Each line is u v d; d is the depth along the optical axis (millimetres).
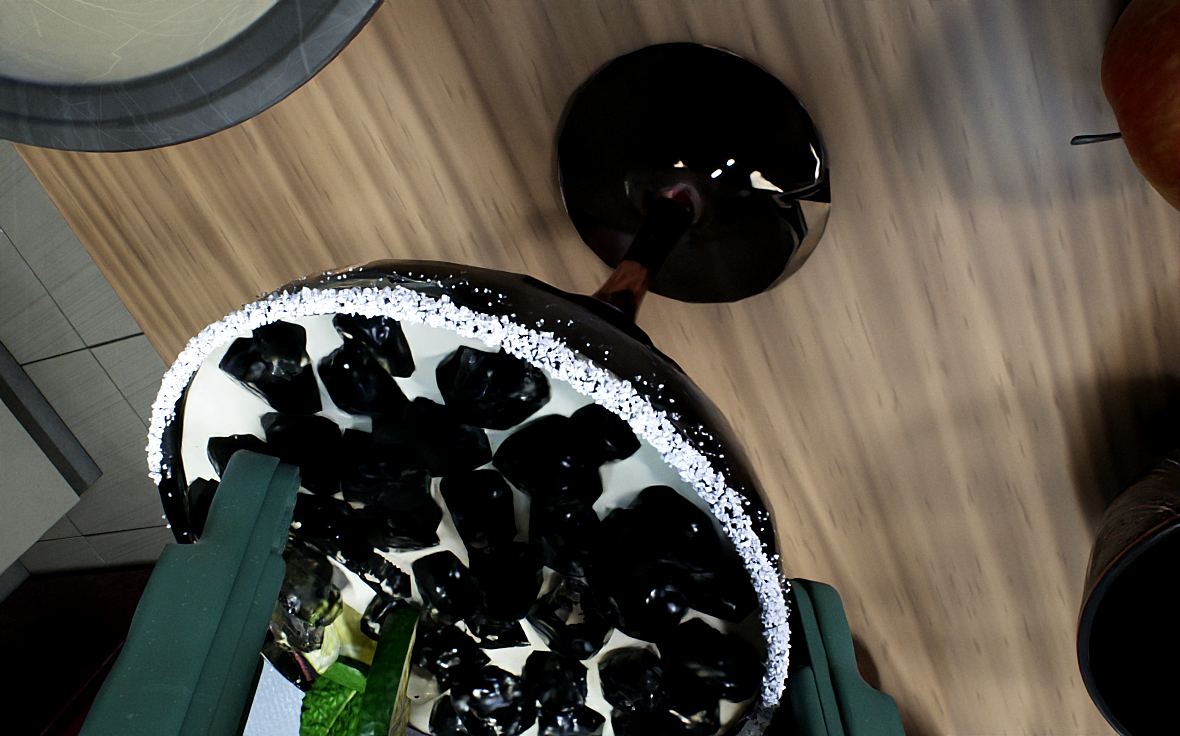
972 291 298
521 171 325
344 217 360
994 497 336
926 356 315
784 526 374
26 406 1911
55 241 1690
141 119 229
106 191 391
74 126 237
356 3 195
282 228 372
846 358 325
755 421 351
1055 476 324
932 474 339
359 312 148
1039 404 312
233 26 220
